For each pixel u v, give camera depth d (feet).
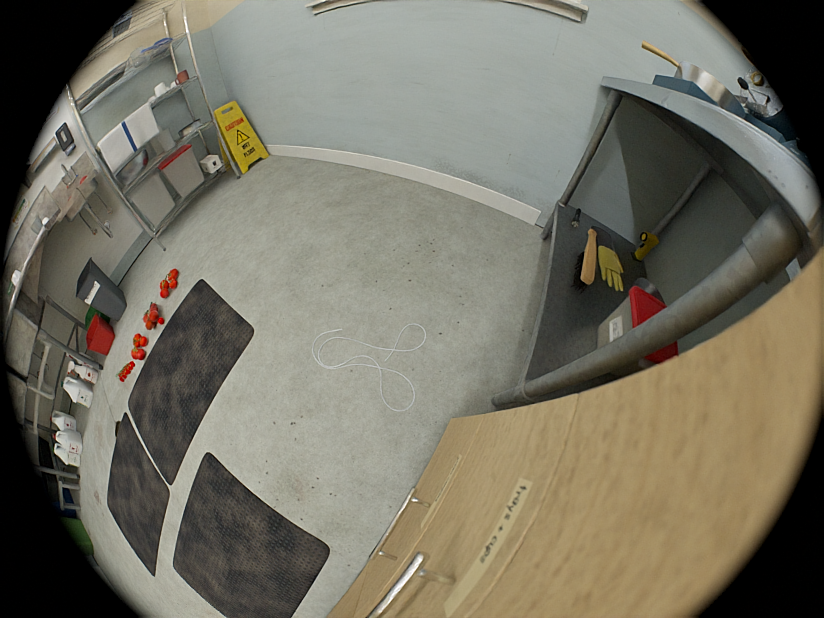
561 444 0.406
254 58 2.334
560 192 3.035
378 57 2.248
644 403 0.239
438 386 2.454
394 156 3.913
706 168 1.035
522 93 2.079
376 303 2.892
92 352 1.856
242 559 1.147
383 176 4.243
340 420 2.223
